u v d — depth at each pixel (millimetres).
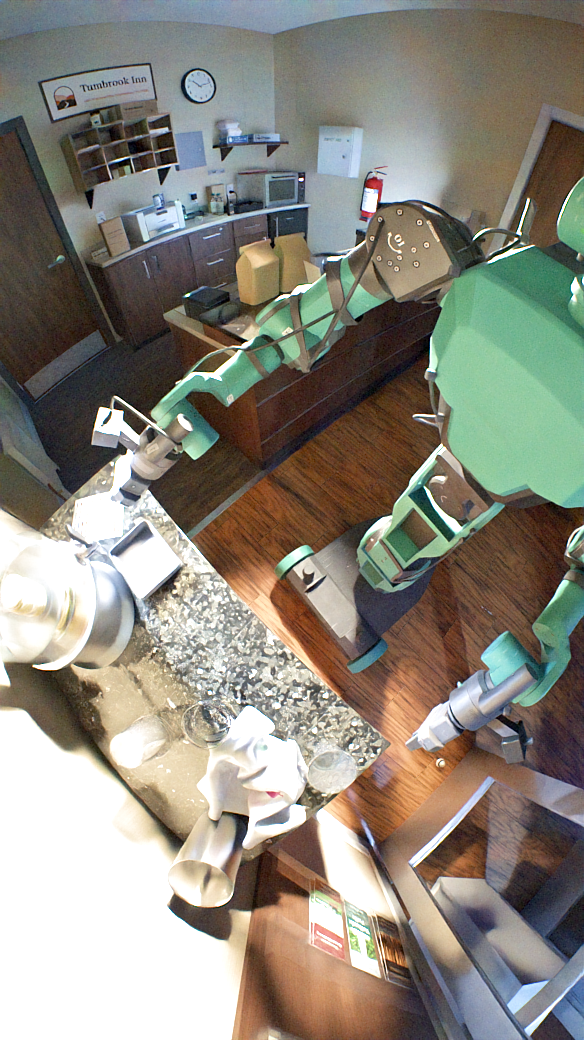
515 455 263
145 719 487
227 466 1698
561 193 632
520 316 167
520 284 161
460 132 675
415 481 593
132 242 1460
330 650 1341
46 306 1502
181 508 1604
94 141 674
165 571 594
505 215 982
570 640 1287
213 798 382
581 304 130
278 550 1518
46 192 820
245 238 1853
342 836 899
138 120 686
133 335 1958
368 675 1294
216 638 551
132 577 588
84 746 442
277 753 412
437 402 1914
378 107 760
